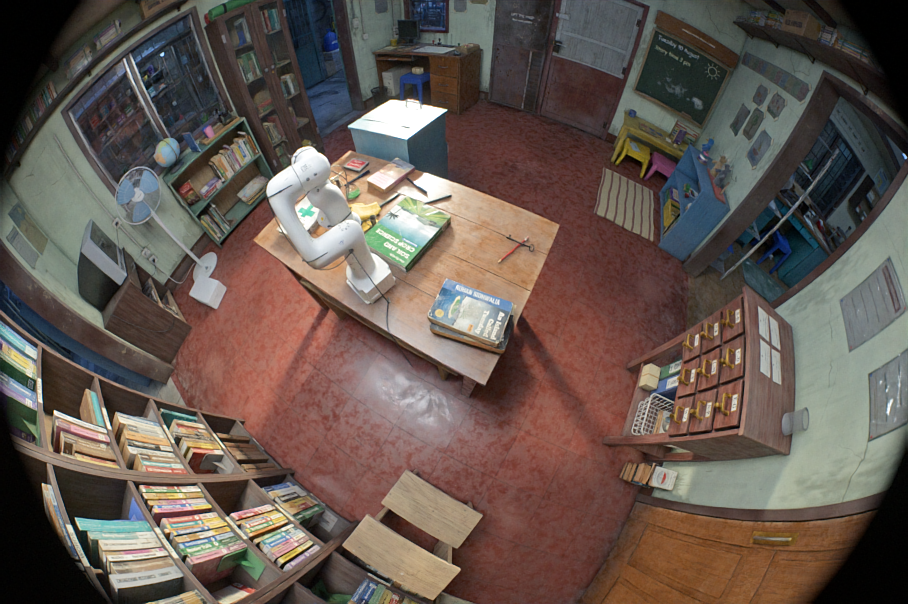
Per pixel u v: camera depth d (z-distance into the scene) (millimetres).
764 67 700
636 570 637
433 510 927
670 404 1195
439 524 892
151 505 228
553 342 1584
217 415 1021
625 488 1118
